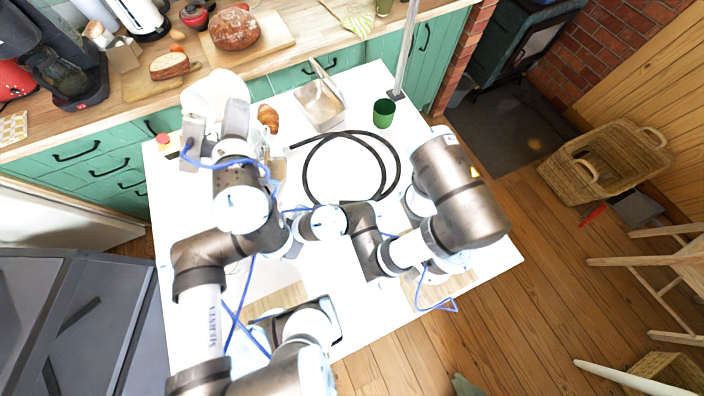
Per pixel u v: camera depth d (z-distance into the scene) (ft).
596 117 5.752
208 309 1.005
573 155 5.906
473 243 0.972
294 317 1.426
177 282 1.031
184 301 1.006
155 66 3.018
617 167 5.595
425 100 5.879
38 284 2.511
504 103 6.590
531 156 5.934
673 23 4.182
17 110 3.039
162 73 3.031
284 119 3.002
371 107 3.039
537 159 5.898
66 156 3.274
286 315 1.569
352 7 3.666
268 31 3.402
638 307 4.623
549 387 4.185
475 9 4.025
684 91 4.367
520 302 4.710
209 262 1.109
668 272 4.848
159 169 2.770
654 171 4.857
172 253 1.110
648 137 4.960
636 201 5.422
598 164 5.796
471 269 2.207
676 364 4.111
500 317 4.618
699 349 4.345
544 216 5.359
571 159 4.851
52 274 2.547
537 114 6.419
